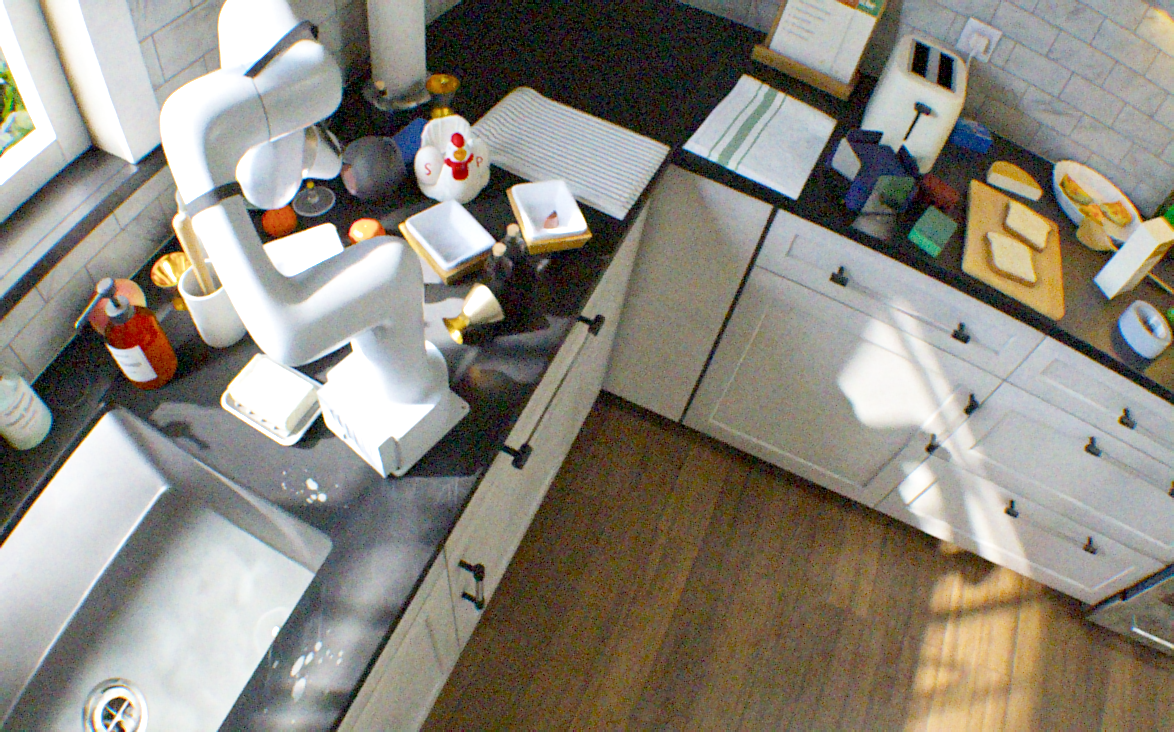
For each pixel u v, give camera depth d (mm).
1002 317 1176
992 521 1611
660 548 1764
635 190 1136
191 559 950
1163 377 1077
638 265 1506
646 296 1567
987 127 1476
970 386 1330
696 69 1409
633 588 1695
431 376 798
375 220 994
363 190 1007
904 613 1719
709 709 1536
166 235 965
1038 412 1289
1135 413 1171
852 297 1312
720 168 1212
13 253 727
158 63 802
